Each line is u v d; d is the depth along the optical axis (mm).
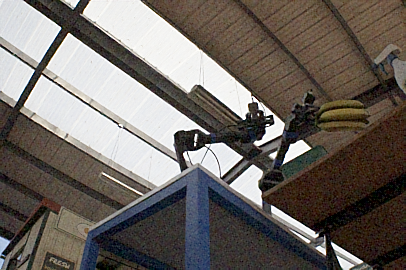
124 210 813
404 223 947
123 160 7238
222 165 7763
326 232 850
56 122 6425
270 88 6044
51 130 6311
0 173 6866
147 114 6675
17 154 6475
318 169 729
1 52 5368
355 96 5821
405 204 861
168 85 6382
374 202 807
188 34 5166
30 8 5058
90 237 864
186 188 690
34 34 5325
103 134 6775
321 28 4825
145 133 6920
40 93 6005
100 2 5023
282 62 5528
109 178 5372
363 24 4592
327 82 5685
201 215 600
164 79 6009
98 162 7166
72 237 3657
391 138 661
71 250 3534
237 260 1024
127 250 940
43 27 5293
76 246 3621
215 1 4778
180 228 870
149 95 6466
